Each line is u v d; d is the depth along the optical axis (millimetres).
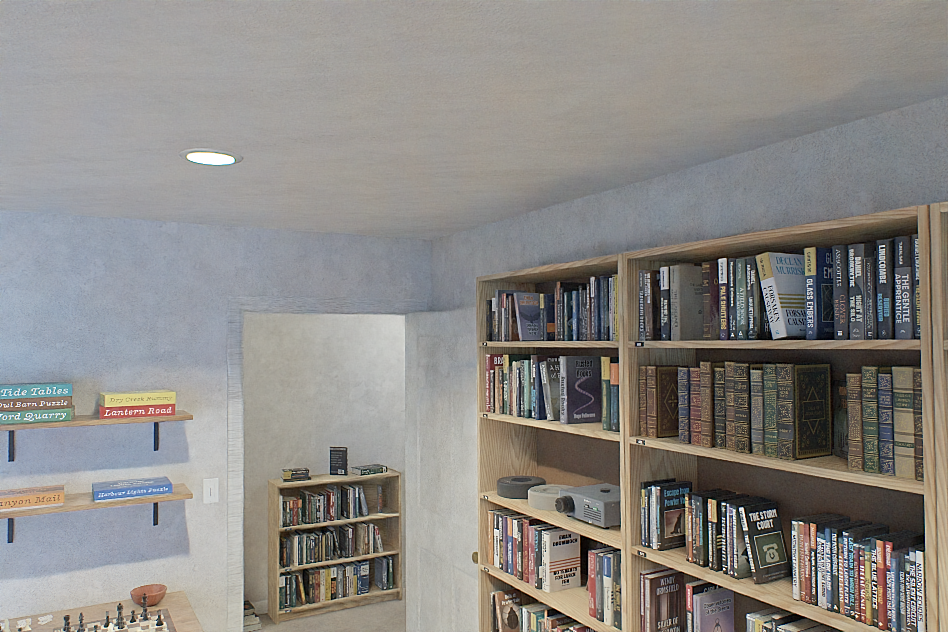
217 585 3489
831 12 1274
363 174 2484
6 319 3097
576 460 2915
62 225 3208
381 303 3931
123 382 3312
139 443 3337
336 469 5242
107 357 3282
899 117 1811
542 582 2687
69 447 3199
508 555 2873
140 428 3341
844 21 1311
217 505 3498
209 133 1984
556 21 1302
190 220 3393
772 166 2133
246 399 5054
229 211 3168
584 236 2899
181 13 1260
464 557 3422
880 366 1599
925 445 1462
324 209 3136
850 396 1639
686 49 1432
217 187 2676
